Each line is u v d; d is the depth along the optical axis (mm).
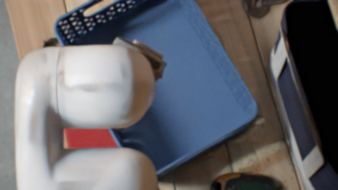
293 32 1359
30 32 1465
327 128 1411
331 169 1161
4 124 2336
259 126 1420
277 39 1343
